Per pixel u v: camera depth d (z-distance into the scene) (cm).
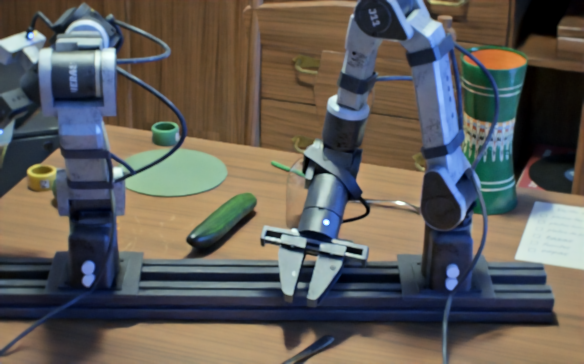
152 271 222.9
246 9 291.9
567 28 386.4
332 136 216.7
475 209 250.4
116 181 206.7
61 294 215.2
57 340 213.0
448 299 213.6
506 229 246.0
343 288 219.4
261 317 218.4
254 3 291.0
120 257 225.1
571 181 414.9
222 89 418.9
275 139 420.0
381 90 404.2
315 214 214.3
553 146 436.2
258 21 292.2
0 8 430.4
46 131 328.0
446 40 208.9
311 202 215.7
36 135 329.1
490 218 249.4
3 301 216.7
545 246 240.8
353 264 225.7
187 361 208.7
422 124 211.0
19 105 216.8
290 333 215.8
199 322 218.1
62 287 216.2
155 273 222.9
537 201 255.4
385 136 409.3
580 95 434.9
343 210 216.7
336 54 290.4
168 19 415.4
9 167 328.7
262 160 268.1
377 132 409.6
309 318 218.6
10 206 250.1
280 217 248.3
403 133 407.3
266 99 415.9
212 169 263.6
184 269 223.4
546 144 444.1
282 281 211.1
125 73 199.4
